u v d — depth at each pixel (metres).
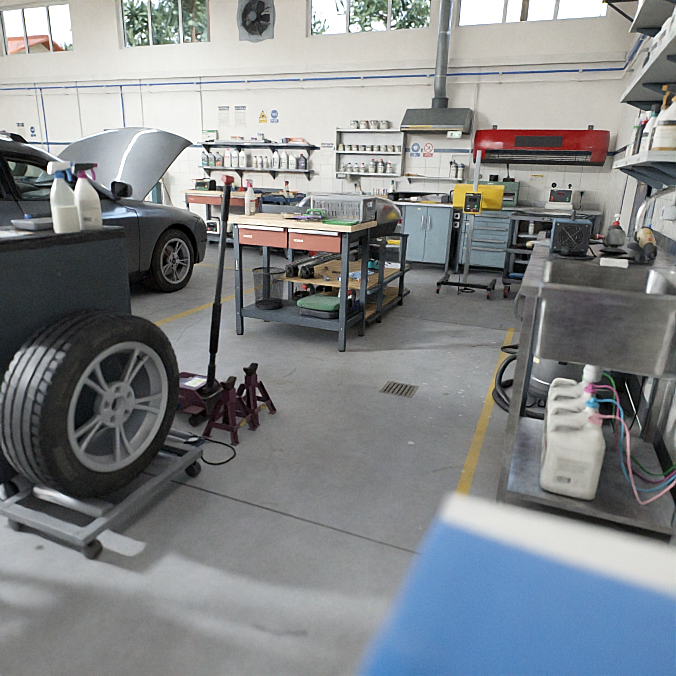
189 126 8.390
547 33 6.232
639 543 0.493
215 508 1.957
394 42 6.898
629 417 2.847
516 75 6.473
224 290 5.486
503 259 6.606
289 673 1.324
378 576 1.654
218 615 1.488
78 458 1.677
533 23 6.258
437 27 6.658
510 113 6.612
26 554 1.693
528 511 2.007
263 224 3.627
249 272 6.501
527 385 2.493
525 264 6.961
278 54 7.525
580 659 0.365
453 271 7.087
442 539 0.479
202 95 8.155
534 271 1.951
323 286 4.704
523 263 6.548
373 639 1.429
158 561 1.684
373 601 1.557
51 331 1.670
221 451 2.354
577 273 2.181
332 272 4.689
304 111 7.610
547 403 2.305
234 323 4.321
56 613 1.475
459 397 3.026
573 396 2.130
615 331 1.701
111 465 1.824
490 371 3.453
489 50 6.509
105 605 1.508
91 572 1.628
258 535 1.820
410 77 6.941
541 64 6.332
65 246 1.921
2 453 1.805
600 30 6.031
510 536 0.496
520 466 2.074
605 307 1.690
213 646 1.391
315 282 4.287
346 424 2.650
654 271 2.065
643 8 2.614
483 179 6.945
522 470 2.046
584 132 6.053
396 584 1.625
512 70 6.474
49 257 1.866
